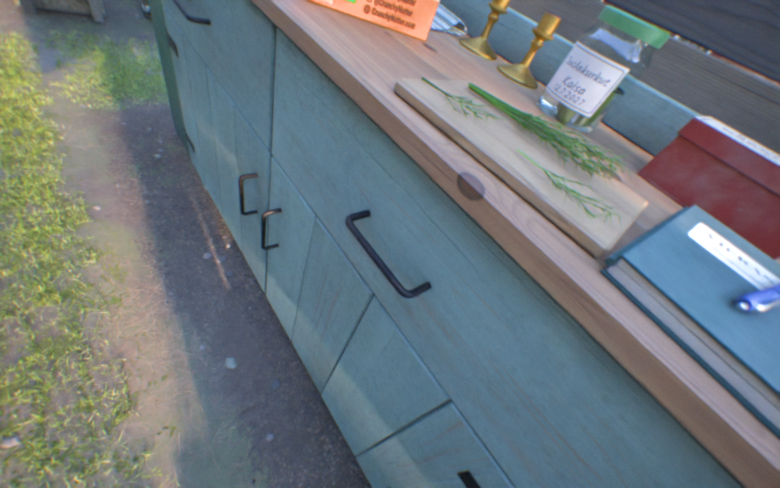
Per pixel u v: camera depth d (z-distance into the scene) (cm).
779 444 15.9
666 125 45.4
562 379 24.4
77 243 94.9
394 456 54.5
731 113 48.2
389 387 47.8
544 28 46.7
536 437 28.2
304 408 86.0
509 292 25.7
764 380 16.0
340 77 32.1
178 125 133.5
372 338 47.2
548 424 26.7
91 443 68.1
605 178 27.8
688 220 28.1
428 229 30.7
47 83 135.3
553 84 40.9
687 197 35.6
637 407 20.7
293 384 89.1
